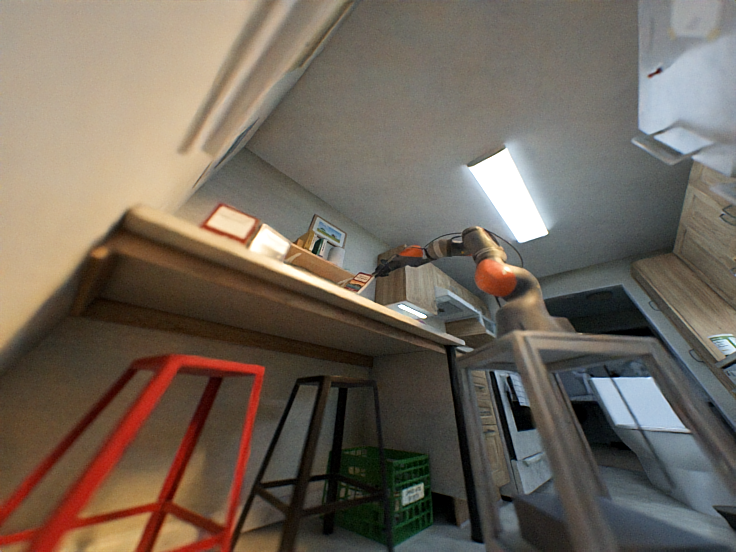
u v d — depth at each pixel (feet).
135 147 0.935
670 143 2.616
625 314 13.530
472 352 2.747
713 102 1.937
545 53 3.958
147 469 2.530
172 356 1.845
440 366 4.437
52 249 1.002
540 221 7.193
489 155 5.383
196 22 0.670
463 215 7.327
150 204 1.914
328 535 2.807
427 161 5.754
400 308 6.463
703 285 6.528
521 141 5.263
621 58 3.987
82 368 2.498
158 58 0.650
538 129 5.029
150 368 2.105
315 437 2.405
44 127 0.508
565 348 1.965
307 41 2.270
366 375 5.320
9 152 0.483
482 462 2.437
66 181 0.721
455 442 3.625
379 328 3.164
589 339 2.043
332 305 2.722
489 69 4.165
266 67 1.232
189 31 0.674
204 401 2.553
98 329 2.695
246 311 3.019
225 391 3.312
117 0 0.433
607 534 1.262
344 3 2.454
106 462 1.368
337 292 2.499
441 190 6.509
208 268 1.910
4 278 0.849
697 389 10.476
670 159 2.425
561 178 6.068
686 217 5.777
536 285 3.069
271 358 3.959
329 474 3.123
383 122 4.992
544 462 5.144
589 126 4.948
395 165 5.874
